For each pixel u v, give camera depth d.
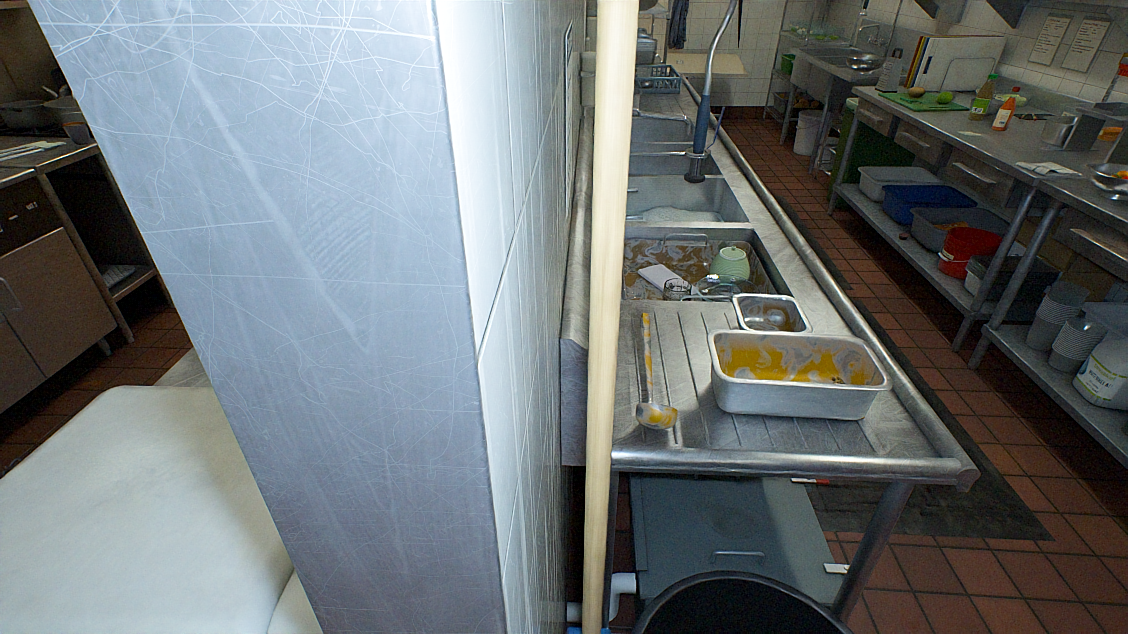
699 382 1.182
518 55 0.316
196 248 0.181
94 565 0.657
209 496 0.737
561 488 1.056
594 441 0.478
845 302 1.399
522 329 0.364
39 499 0.736
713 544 1.431
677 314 1.407
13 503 0.732
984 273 2.628
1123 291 2.657
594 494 0.514
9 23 2.847
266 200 0.171
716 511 1.515
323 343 0.200
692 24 6.112
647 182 2.303
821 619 0.998
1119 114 2.248
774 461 0.968
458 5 0.175
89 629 0.601
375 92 0.152
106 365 2.659
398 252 0.178
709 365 1.231
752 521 1.489
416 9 0.141
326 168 0.164
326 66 0.149
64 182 2.792
